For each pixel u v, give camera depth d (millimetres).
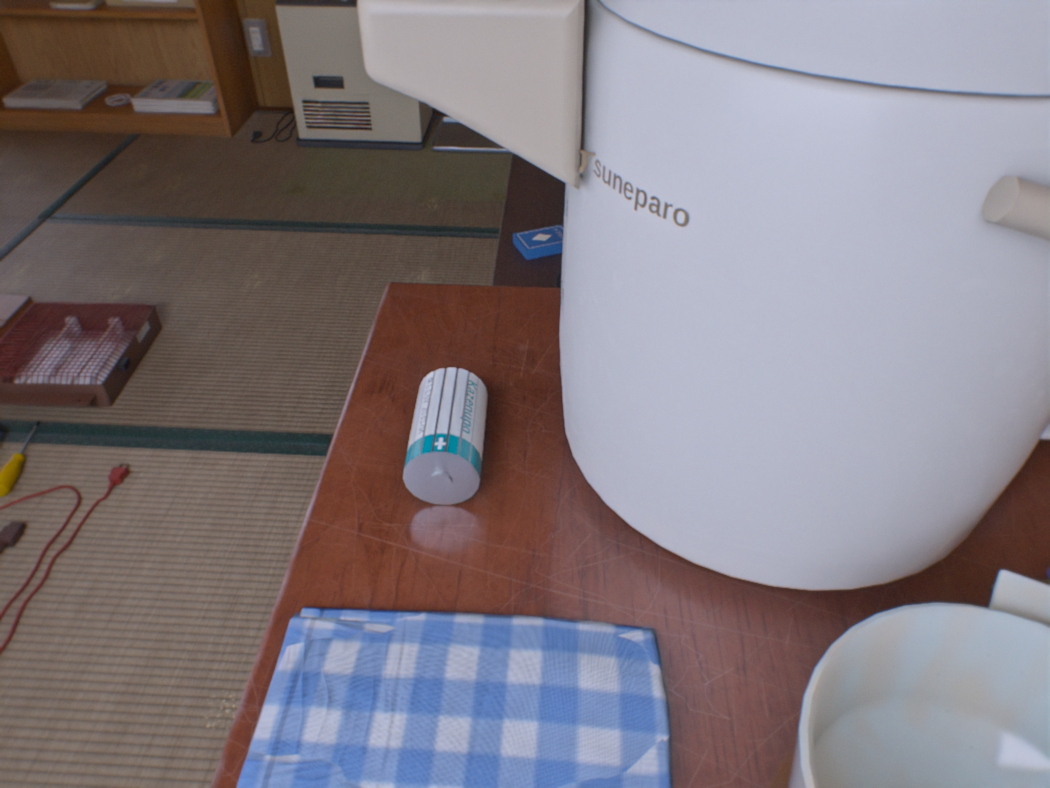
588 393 313
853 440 249
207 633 1204
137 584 1272
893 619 234
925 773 255
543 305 480
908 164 191
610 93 236
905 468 256
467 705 275
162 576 1285
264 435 1546
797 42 188
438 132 2729
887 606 316
